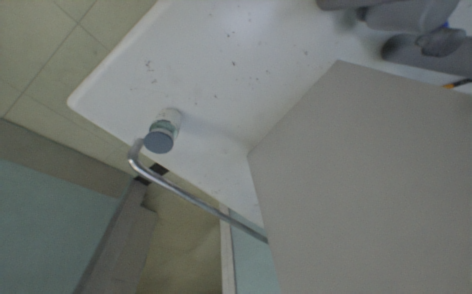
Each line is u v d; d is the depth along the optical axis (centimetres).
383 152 8.6
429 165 7.1
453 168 6.6
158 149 14.0
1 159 94.5
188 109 17.5
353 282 7.2
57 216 96.8
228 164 22.9
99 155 132.2
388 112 9.9
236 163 23.0
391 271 6.4
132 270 135.1
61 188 106.1
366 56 16.5
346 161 9.8
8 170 93.9
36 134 114.3
